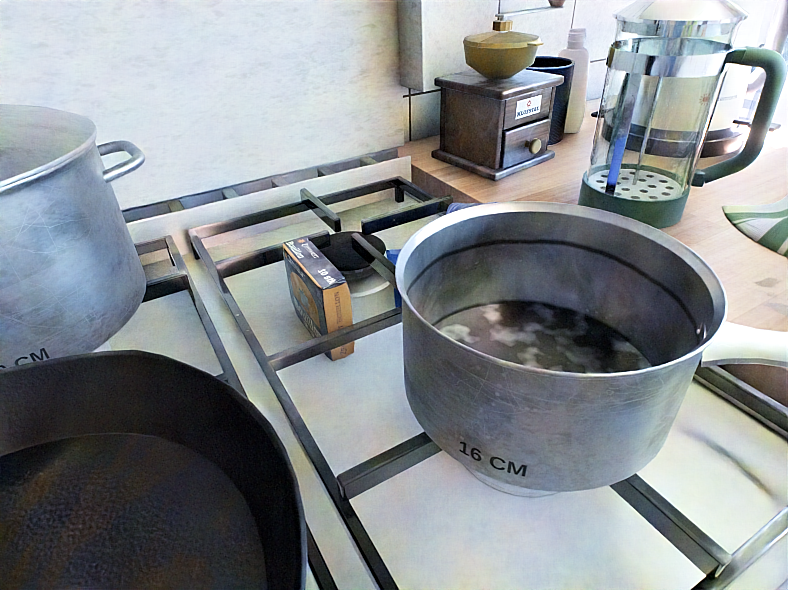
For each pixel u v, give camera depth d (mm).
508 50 554
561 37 785
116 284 353
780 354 218
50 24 423
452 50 700
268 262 462
